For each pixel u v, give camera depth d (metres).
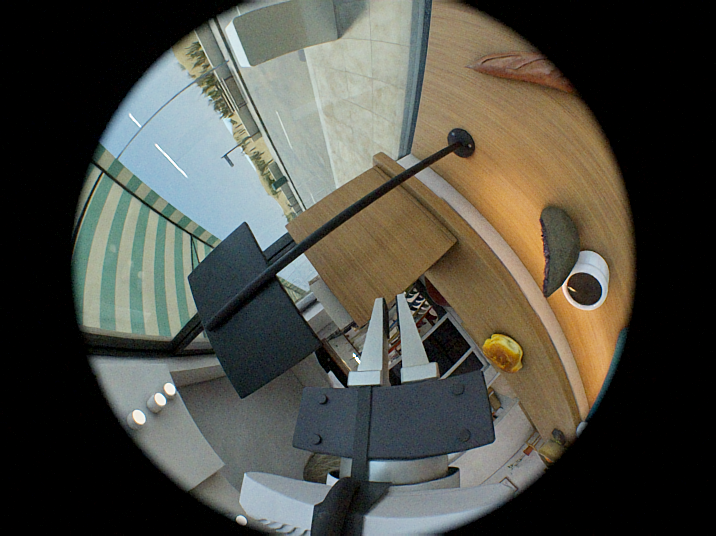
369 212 0.374
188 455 0.301
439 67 0.209
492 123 0.225
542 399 0.276
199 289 0.272
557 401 0.211
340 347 7.751
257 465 0.866
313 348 0.235
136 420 0.181
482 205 0.389
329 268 0.345
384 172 0.404
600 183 0.096
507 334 0.348
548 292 0.197
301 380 2.845
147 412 0.287
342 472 0.059
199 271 0.283
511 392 2.478
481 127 0.252
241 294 0.248
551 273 0.190
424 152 0.437
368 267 0.340
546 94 0.097
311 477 0.780
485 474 1.699
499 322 0.358
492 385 3.251
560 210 0.192
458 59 0.167
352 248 0.353
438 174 0.454
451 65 0.188
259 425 1.342
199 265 0.286
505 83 0.142
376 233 0.359
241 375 0.226
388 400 0.080
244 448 0.941
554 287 0.187
